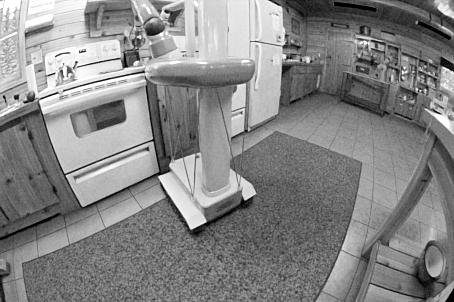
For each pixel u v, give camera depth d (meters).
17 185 0.651
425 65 1.891
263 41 1.881
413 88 2.385
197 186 1.070
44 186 0.821
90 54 1.258
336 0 2.782
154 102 1.289
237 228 1.012
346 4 2.702
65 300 0.408
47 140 0.814
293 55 3.795
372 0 1.728
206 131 0.820
